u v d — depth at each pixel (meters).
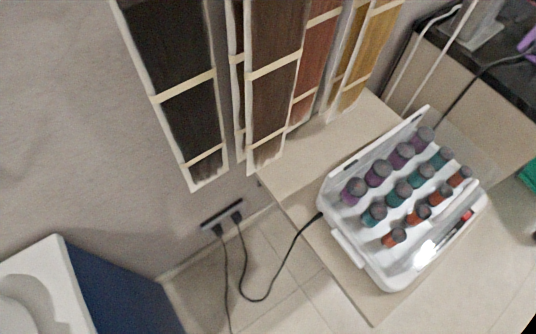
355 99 0.687
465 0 0.631
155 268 0.958
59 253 0.459
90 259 0.579
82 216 0.519
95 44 0.315
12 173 0.361
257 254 1.157
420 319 0.996
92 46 0.314
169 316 0.906
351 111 0.815
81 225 0.537
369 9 0.448
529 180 1.085
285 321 1.017
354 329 0.993
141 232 0.705
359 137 0.766
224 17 0.395
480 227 1.181
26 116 0.321
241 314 1.034
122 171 0.498
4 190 0.371
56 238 0.474
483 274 1.069
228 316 1.026
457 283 1.059
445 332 0.961
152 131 0.471
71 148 0.396
